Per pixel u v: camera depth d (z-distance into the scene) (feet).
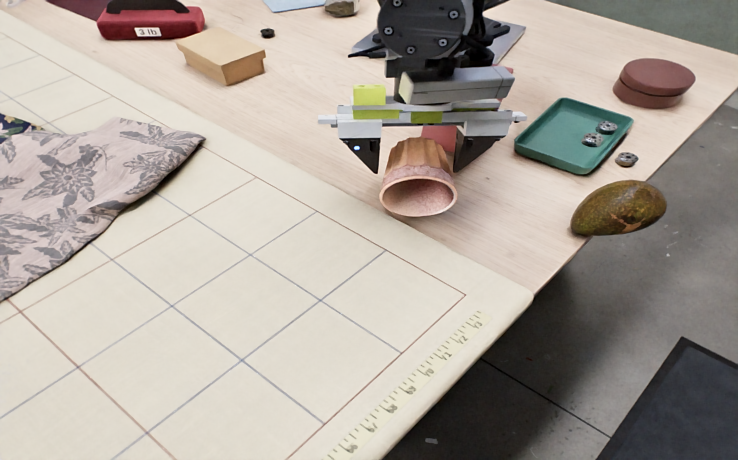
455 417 4.053
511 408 4.107
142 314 1.593
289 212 1.897
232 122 2.368
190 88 2.556
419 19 1.165
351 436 1.345
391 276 1.702
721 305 4.795
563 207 2.013
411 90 1.314
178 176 2.025
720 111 6.908
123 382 1.441
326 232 1.832
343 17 3.088
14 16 3.061
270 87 2.568
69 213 1.843
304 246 1.787
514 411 4.090
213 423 1.365
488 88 1.368
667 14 6.664
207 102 2.475
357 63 2.731
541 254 1.850
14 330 1.550
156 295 1.641
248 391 1.427
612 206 1.742
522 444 3.917
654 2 6.654
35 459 1.298
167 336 1.541
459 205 2.015
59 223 1.814
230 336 1.544
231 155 2.115
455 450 3.881
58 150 1.892
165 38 2.874
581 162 2.180
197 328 1.561
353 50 2.769
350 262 1.741
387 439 1.348
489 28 2.851
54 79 2.491
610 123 2.314
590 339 4.538
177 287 1.663
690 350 4.444
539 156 2.155
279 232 1.830
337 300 1.635
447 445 3.906
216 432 1.349
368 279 1.693
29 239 1.732
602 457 3.847
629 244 5.294
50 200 1.857
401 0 1.145
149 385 1.436
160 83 2.584
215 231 1.829
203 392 1.423
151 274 1.698
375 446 1.333
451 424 4.015
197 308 1.610
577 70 2.702
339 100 2.496
